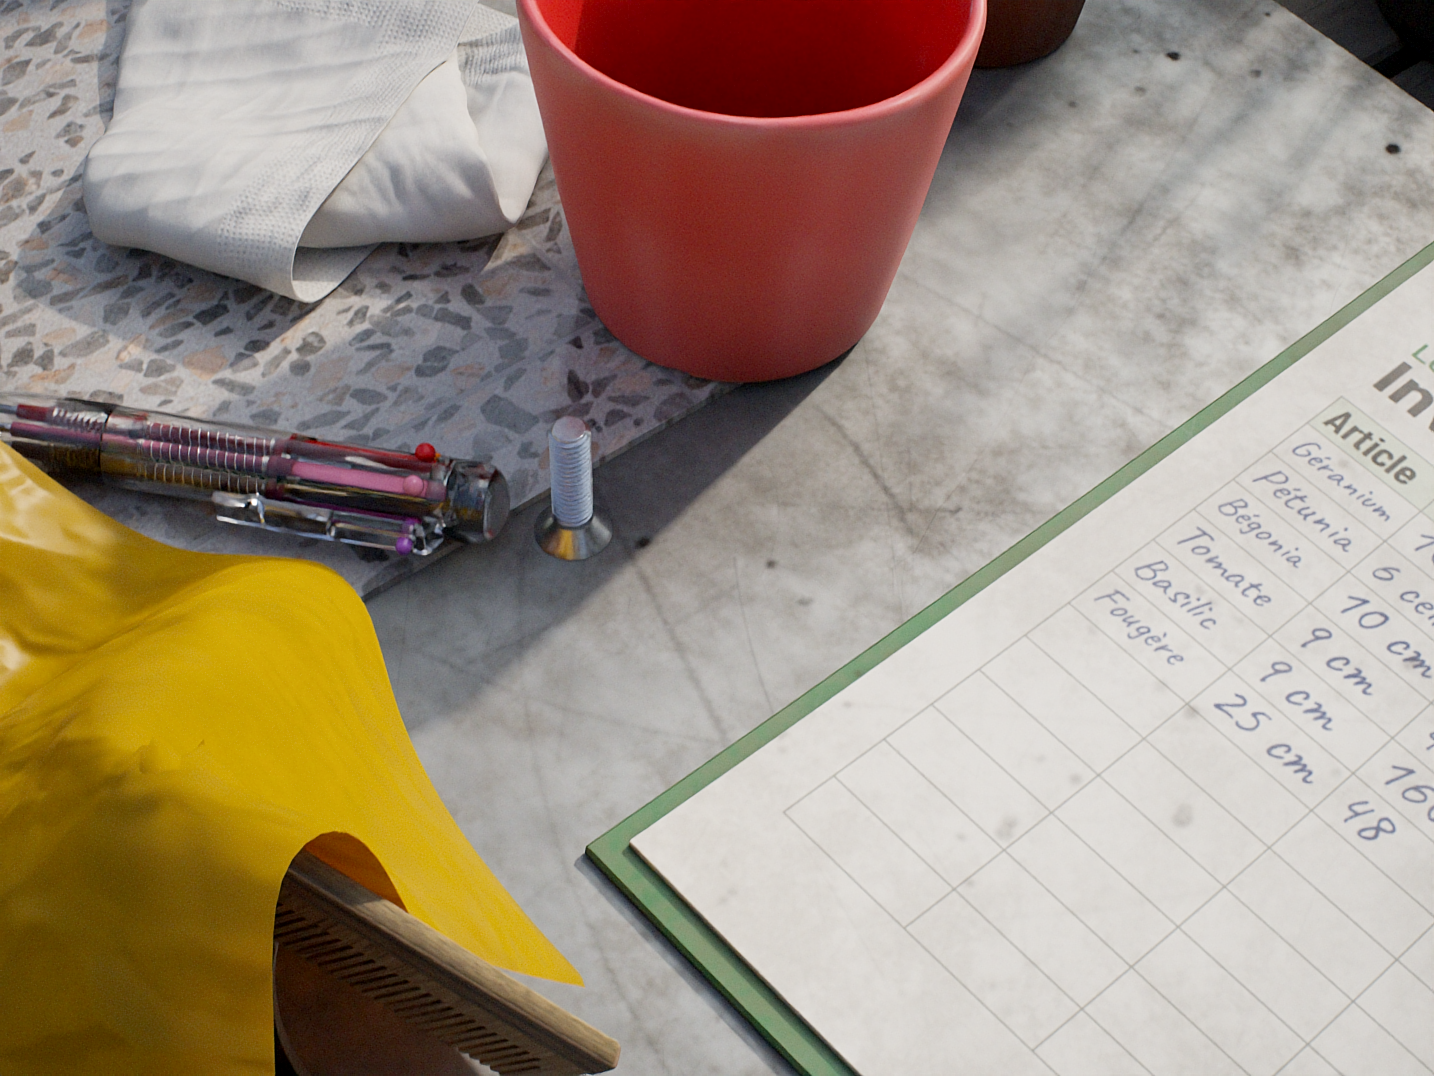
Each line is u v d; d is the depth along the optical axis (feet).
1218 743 1.620
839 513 1.772
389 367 1.850
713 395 1.840
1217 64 2.142
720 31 1.895
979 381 1.865
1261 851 1.562
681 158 1.610
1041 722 1.630
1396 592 1.712
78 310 1.888
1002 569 1.727
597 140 1.646
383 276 1.918
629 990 1.504
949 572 1.737
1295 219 2.003
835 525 1.765
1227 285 1.946
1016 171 2.032
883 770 1.602
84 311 1.887
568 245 1.946
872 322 1.875
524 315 1.891
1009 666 1.662
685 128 1.583
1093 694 1.647
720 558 1.741
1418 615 1.698
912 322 1.907
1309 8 3.014
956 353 1.885
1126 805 1.586
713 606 1.712
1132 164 2.044
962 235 1.976
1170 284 1.944
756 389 1.854
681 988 1.506
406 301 1.899
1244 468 1.790
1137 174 2.035
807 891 1.538
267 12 2.090
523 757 1.622
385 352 1.861
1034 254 1.964
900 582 1.730
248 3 2.093
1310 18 3.000
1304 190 2.029
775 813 1.577
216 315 1.886
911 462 1.807
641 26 1.864
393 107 1.961
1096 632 1.683
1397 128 2.091
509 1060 1.303
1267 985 1.494
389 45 2.064
